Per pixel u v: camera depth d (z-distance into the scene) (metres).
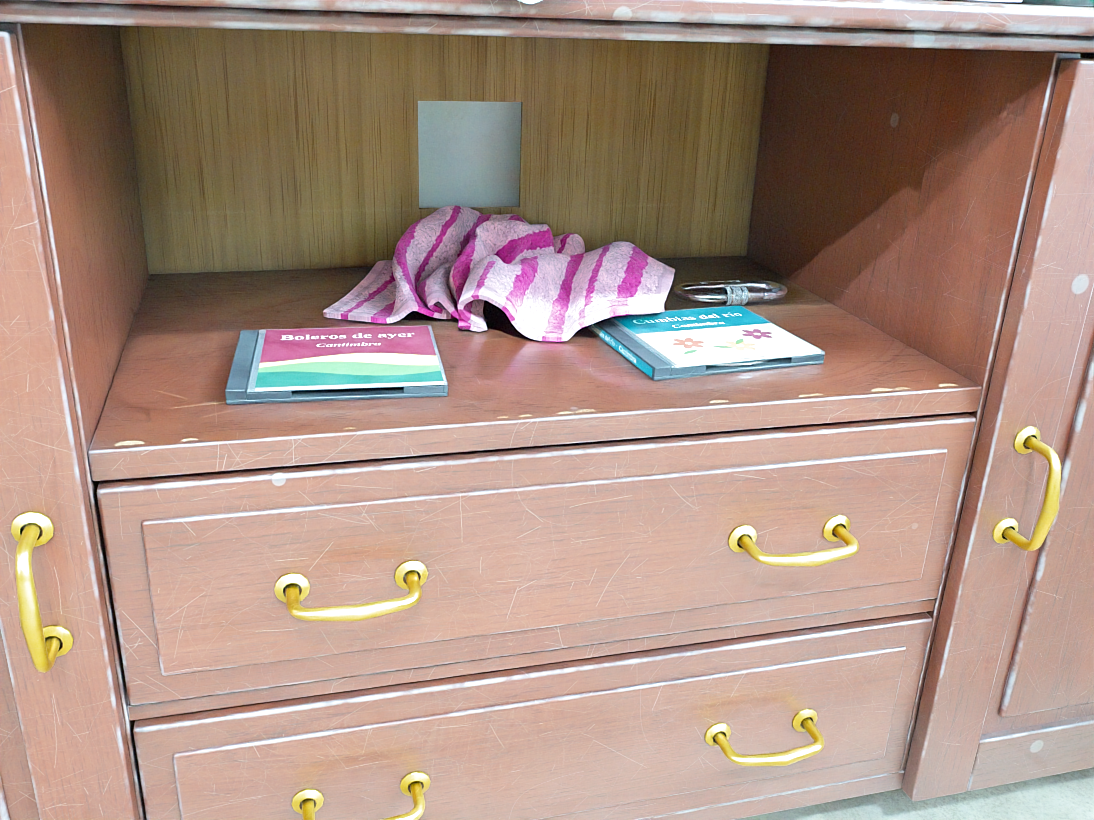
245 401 0.647
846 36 0.576
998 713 0.853
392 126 0.934
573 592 0.694
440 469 0.634
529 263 0.821
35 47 0.517
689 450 0.678
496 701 0.716
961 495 0.764
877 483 0.728
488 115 1.008
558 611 0.697
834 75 0.890
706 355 0.738
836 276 0.909
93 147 0.672
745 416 0.684
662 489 0.681
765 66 1.007
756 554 0.690
